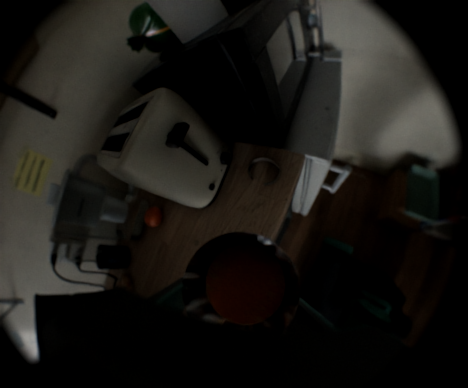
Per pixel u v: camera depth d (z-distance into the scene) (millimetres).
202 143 215
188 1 93
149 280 333
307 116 291
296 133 297
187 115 180
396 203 506
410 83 196
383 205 616
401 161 506
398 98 281
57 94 212
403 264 472
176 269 298
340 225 795
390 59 193
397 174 525
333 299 572
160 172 177
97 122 335
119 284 362
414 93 209
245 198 263
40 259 275
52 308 183
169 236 335
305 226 925
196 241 291
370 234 664
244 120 260
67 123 267
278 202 230
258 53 123
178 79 211
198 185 236
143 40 193
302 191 510
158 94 160
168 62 173
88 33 183
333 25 227
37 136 211
